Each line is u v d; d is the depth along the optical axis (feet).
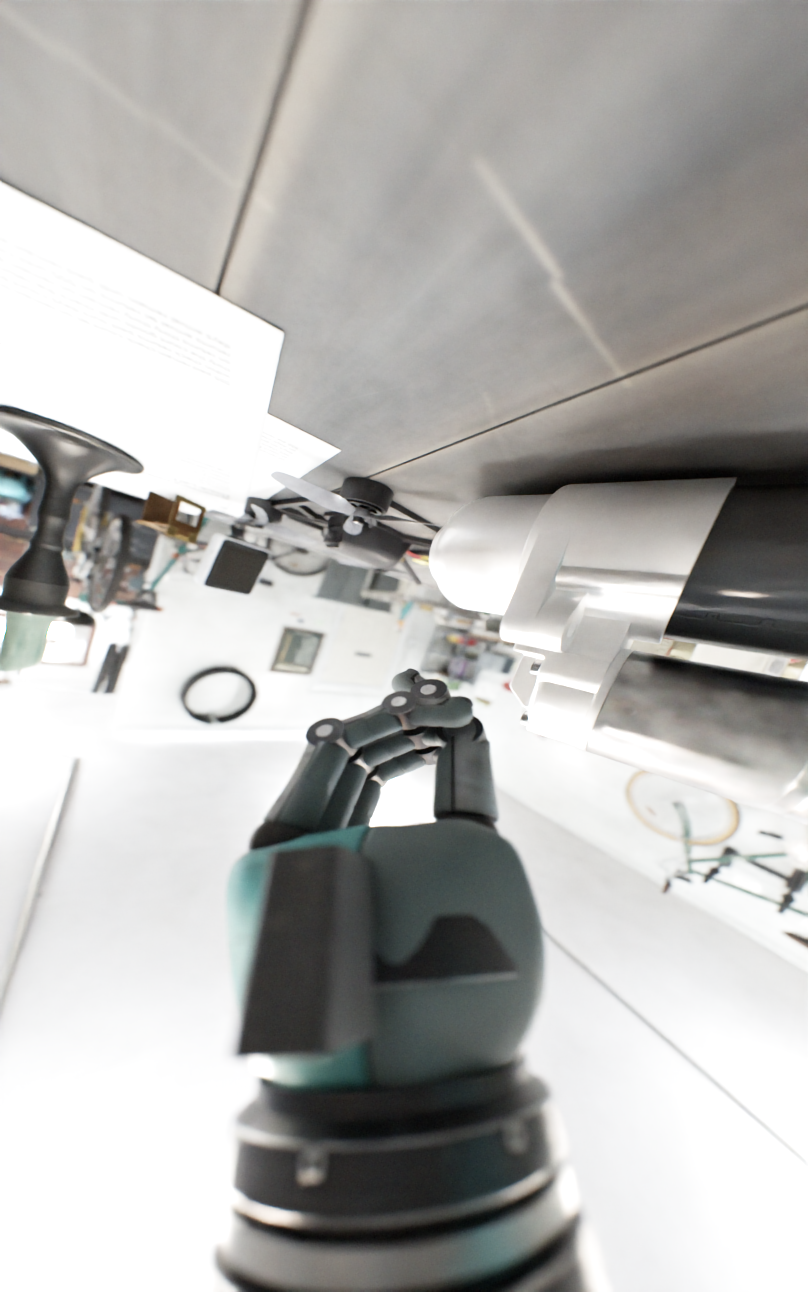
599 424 0.450
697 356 0.330
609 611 0.518
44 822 6.879
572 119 0.203
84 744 10.096
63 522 0.971
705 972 6.685
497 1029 0.223
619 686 0.489
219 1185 3.131
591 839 10.740
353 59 0.198
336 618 13.428
